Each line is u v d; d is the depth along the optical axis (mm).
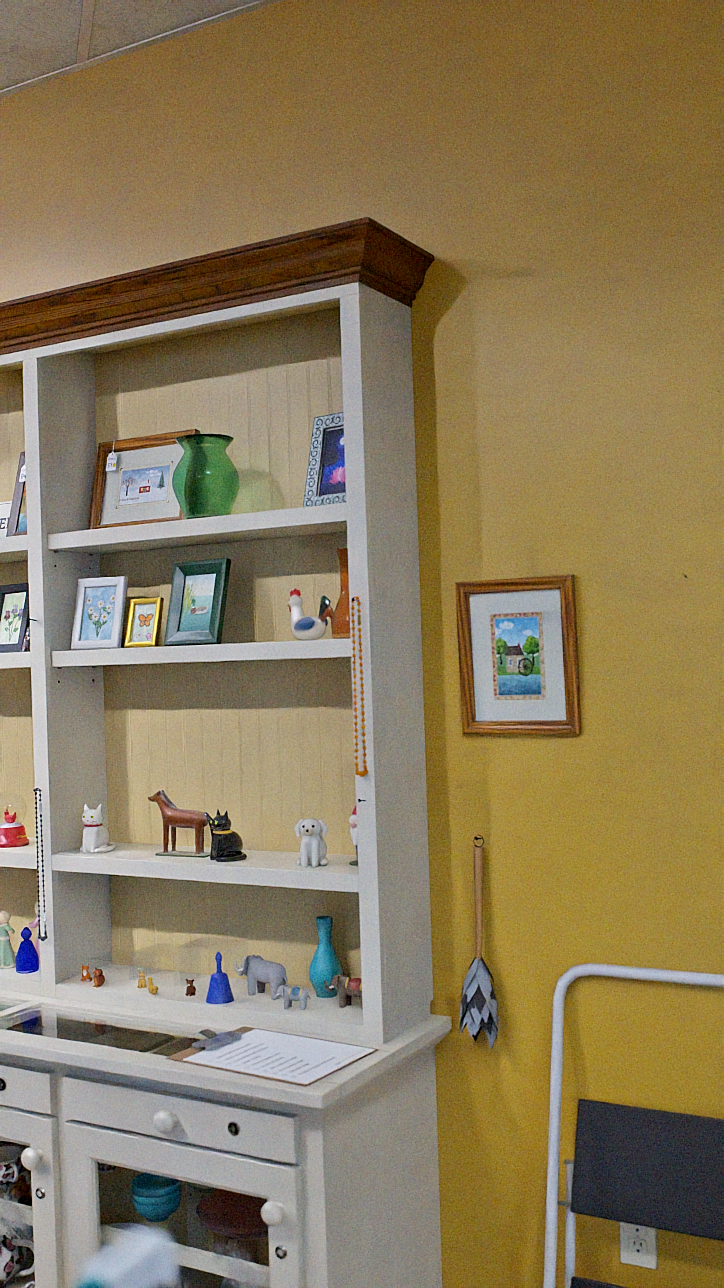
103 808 2930
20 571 3073
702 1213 2183
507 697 2448
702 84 2260
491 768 2474
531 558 2430
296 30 2686
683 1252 2290
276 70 2712
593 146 2362
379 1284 2310
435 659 2533
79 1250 2404
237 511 2754
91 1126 2396
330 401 2636
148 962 2885
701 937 2272
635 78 2321
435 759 2534
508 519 2453
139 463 2866
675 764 2294
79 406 2905
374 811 2358
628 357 2332
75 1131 2406
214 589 2659
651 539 2313
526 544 2435
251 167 2745
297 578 2679
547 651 2402
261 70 2731
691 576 2277
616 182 2341
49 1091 2438
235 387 2755
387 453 2447
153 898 2876
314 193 2666
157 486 2826
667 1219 2208
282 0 2701
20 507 2975
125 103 2919
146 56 2888
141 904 2893
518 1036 2449
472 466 2490
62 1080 2448
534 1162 2434
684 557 2283
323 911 2652
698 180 2265
